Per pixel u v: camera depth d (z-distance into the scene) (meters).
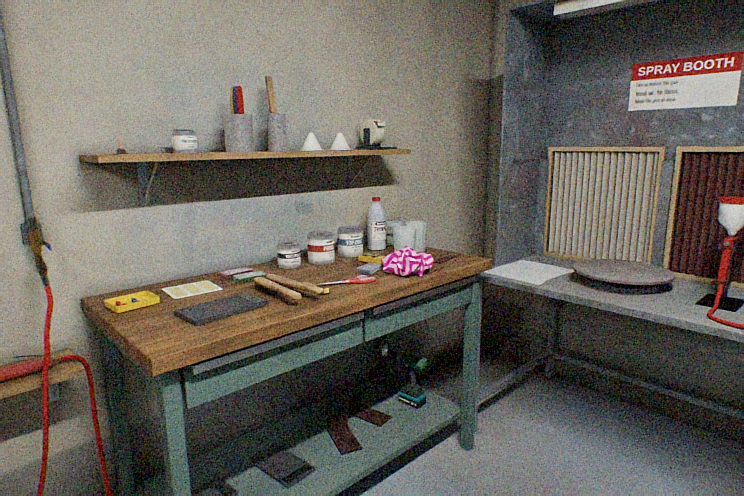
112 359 1.618
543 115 2.453
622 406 2.597
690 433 2.356
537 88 2.376
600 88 2.276
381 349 2.350
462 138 2.851
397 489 1.989
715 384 2.327
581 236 2.424
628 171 2.227
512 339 3.121
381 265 1.917
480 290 2.240
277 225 2.069
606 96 2.262
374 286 1.688
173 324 1.348
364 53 2.258
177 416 1.237
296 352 1.471
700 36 1.970
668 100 2.083
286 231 2.105
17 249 1.461
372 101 2.333
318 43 2.078
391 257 1.877
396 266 1.812
